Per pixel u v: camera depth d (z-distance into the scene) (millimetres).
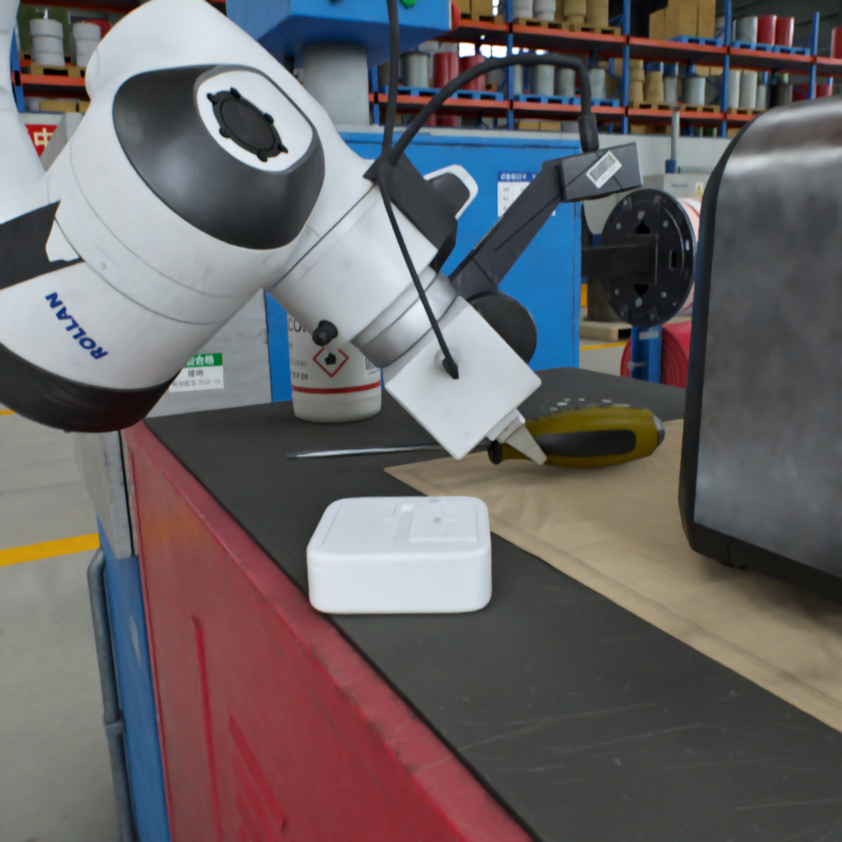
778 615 290
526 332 429
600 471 472
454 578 296
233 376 925
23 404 357
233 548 382
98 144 300
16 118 412
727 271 286
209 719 491
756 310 277
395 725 238
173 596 559
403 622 296
